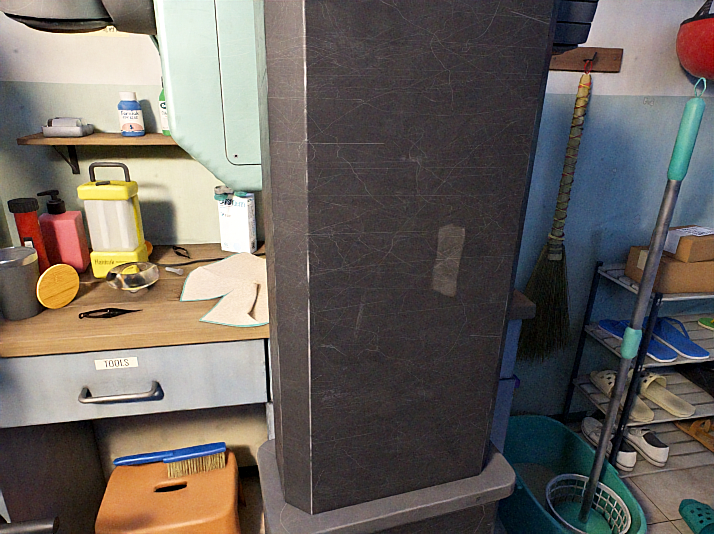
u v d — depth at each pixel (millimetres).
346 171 294
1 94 1068
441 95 294
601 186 1449
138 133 1070
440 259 337
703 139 1457
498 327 377
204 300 946
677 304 1683
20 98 1078
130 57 1090
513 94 308
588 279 1569
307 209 296
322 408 354
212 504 1194
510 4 287
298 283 318
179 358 867
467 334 370
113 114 1125
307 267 310
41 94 1083
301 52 263
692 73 1267
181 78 352
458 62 290
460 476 427
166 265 1105
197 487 1243
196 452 1276
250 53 358
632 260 1414
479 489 419
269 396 957
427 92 291
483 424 412
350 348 342
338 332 334
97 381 852
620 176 1449
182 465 1312
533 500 1234
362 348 345
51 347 800
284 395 360
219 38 348
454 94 297
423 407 384
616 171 1440
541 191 1417
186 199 1229
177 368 873
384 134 293
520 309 956
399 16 270
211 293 969
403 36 275
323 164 288
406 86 286
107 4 385
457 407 395
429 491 416
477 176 322
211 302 938
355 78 275
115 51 1080
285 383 355
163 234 1250
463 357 377
